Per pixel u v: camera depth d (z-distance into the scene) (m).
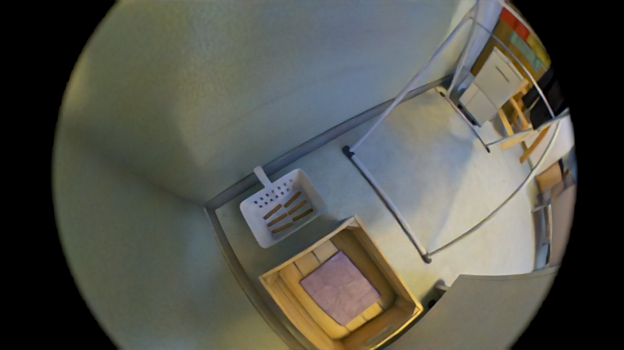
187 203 0.370
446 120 0.709
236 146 0.361
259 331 0.265
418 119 0.691
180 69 0.145
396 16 0.239
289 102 0.350
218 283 0.288
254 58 0.211
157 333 0.057
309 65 0.287
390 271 0.342
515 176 0.589
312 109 0.420
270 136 0.411
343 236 0.480
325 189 0.548
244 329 0.230
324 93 0.390
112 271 0.055
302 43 0.232
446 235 0.478
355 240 0.485
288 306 0.315
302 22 0.192
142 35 0.058
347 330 0.354
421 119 0.692
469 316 0.157
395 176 0.570
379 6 0.202
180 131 0.225
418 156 0.607
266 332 0.283
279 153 0.506
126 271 0.082
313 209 0.519
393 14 0.231
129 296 0.060
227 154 0.361
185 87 0.173
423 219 0.507
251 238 0.480
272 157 0.500
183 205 0.345
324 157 0.594
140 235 0.150
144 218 0.179
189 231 0.312
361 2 0.185
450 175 0.577
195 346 0.094
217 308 0.219
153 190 0.241
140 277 0.102
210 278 0.274
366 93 0.498
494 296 0.132
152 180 0.242
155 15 0.051
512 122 0.698
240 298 0.321
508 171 0.602
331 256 0.453
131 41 0.050
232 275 0.371
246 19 0.144
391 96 0.623
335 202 0.532
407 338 0.253
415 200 0.535
